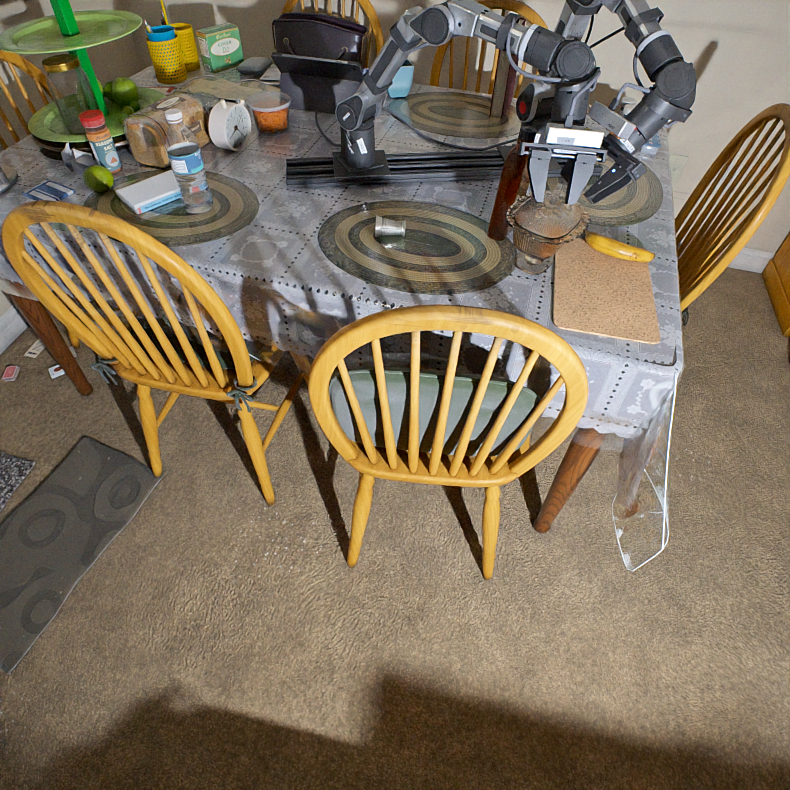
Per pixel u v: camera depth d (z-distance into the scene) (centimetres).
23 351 189.3
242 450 163.5
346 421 97.7
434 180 121.7
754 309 213.1
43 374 182.1
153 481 154.5
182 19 208.9
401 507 152.0
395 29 93.1
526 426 88.4
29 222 82.4
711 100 185.5
